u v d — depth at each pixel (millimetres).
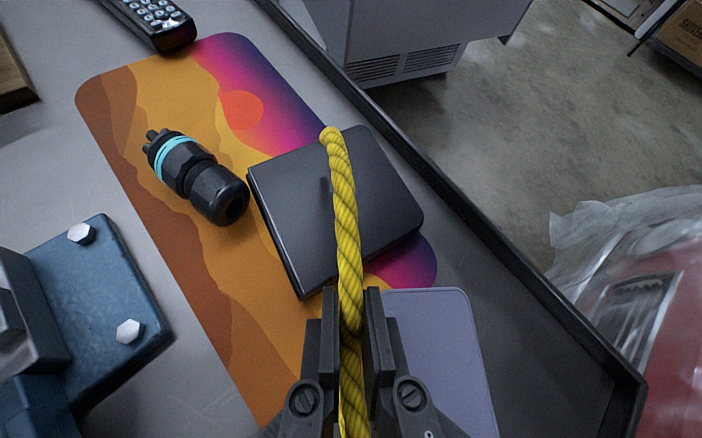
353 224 116
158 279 187
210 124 245
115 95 241
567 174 1608
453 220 249
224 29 305
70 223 193
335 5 994
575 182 1591
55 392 140
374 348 92
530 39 2201
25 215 190
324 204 207
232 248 202
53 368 144
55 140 217
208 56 280
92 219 185
